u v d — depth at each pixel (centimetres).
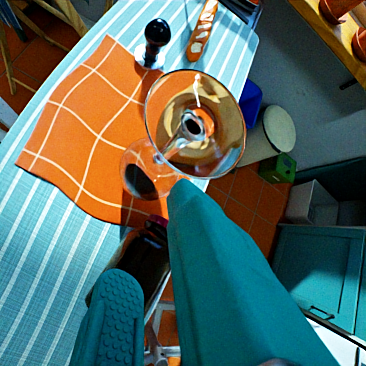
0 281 23.4
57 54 112.1
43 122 28.0
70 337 25.5
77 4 103.9
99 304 7.6
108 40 33.2
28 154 26.8
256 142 108.2
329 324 85.5
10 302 23.5
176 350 90.9
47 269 25.9
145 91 34.6
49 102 28.6
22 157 26.4
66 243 27.4
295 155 145.3
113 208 30.4
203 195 7.8
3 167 25.3
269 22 73.1
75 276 27.2
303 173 154.7
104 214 29.8
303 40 72.7
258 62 93.4
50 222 27.0
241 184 147.3
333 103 90.3
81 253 28.0
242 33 46.5
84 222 28.7
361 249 87.0
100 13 104.2
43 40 109.8
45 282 25.5
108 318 7.5
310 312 98.8
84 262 28.0
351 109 87.8
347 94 82.6
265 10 69.8
